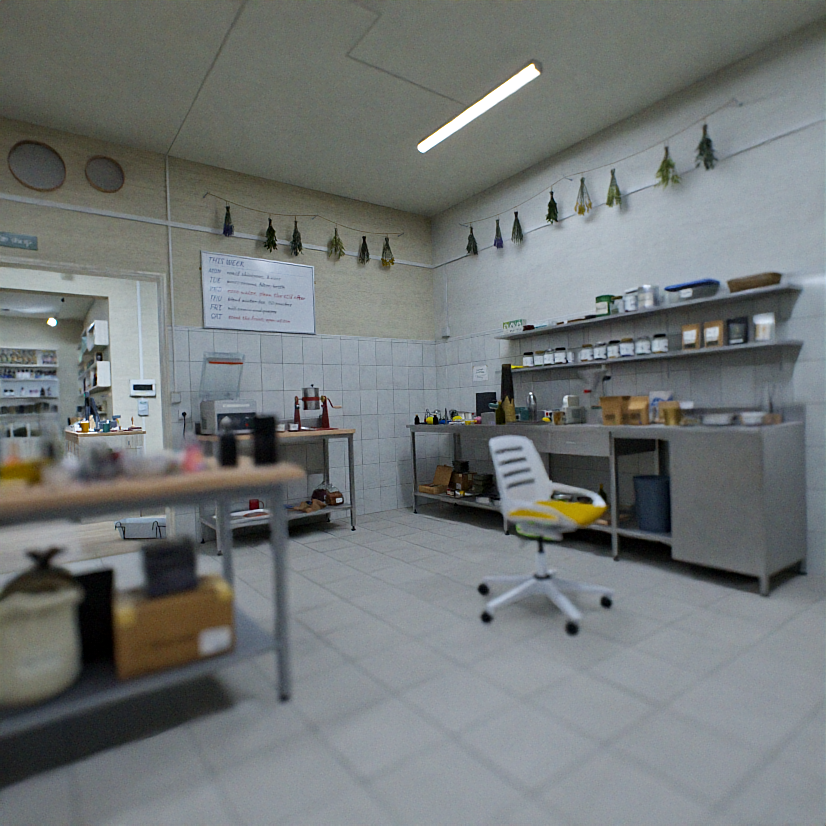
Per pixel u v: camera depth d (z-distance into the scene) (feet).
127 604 5.742
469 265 17.864
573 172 14.387
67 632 5.362
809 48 10.025
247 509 14.842
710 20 9.821
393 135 13.558
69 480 5.209
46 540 15.425
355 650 7.678
